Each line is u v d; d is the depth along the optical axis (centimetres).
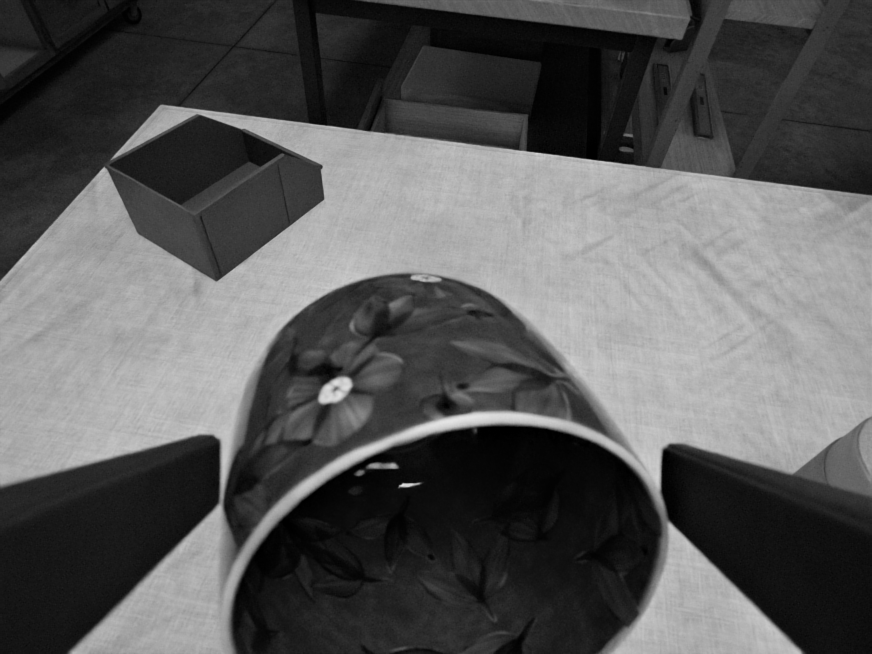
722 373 59.1
